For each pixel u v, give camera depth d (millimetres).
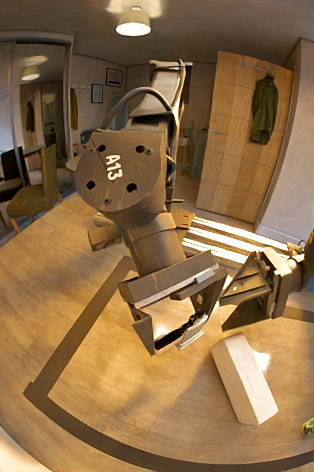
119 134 106
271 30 565
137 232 166
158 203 132
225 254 461
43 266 401
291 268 208
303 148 1153
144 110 178
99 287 378
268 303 203
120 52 1761
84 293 360
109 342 279
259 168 1679
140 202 102
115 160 103
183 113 2815
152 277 149
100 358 251
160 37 1268
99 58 1912
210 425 156
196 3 482
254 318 220
